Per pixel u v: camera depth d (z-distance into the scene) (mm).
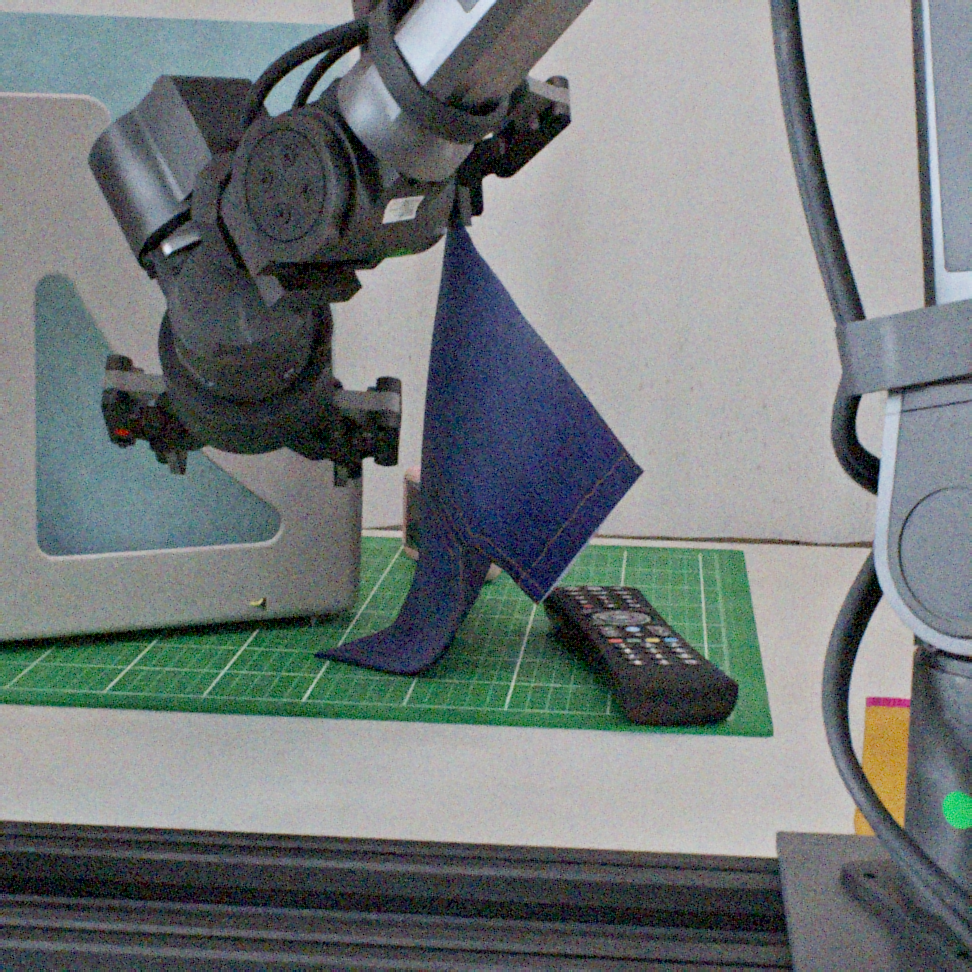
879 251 1485
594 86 1473
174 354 926
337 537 1208
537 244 1508
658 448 1513
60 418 1169
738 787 944
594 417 1160
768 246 1486
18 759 963
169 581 1169
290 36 1191
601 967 660
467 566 1159
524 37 778
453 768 963
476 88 793
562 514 1127
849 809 917
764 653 1187
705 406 1506
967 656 675
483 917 749
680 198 1484
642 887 740
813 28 1457
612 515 1519
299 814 895
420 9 781
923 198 669
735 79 1471
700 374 1501
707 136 1475
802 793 937
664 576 1371
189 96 870
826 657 667
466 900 748
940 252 661
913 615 663
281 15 1485
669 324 1499
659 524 1521
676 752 995
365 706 1051
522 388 1124
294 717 1040
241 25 1178
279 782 937
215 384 901
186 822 882
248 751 982
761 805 920
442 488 1118
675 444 1510
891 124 1471
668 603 1293
